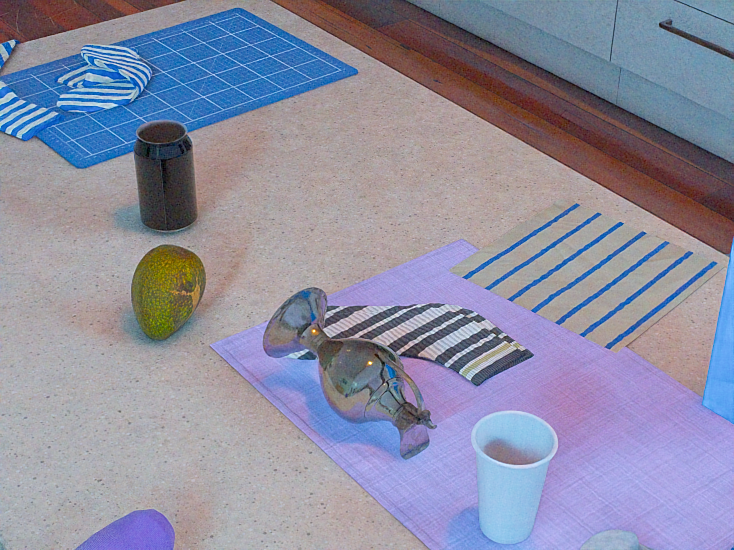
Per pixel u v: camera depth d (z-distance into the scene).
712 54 3.352
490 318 1.354
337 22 4.250
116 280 1.407
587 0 3.647
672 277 1.421
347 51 1.906
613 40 3.619
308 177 1.597
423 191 1.572
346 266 1.434
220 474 1.155
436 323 1.332
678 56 3.447
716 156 3.521
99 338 1.320
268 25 1.974
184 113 1.729
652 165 3.476
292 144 1.667
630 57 3.588
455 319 1.338
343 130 1.700
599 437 1.200
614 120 3.692
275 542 1.088
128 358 1.293
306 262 1.440
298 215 1.523
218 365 1.285
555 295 1.384
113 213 1.522
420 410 1.151
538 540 1.090
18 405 1.231
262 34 1.946
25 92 1.777
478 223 1.512
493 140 1.682
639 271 1.430
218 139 1.676
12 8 4.320
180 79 1.815
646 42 3.522
